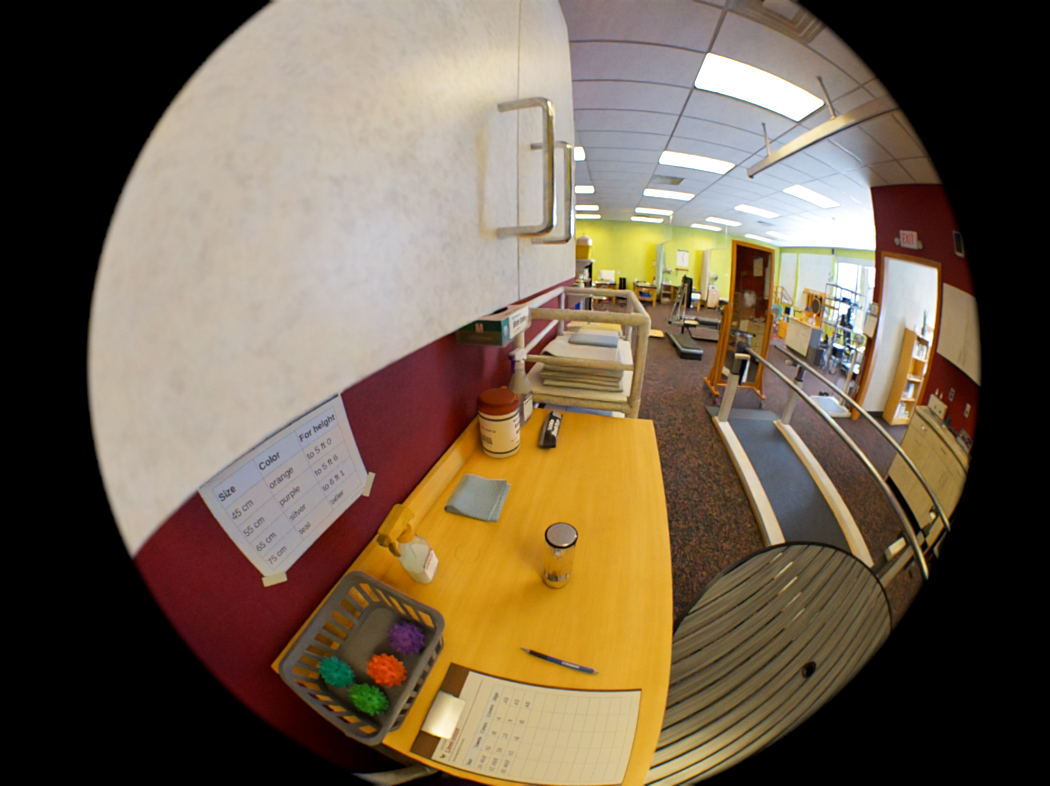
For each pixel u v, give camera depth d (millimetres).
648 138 2656
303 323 55
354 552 376
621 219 9742
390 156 70
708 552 1180
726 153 2438
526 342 1415
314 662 158
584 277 5520
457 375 768
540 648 302
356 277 71
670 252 9974
